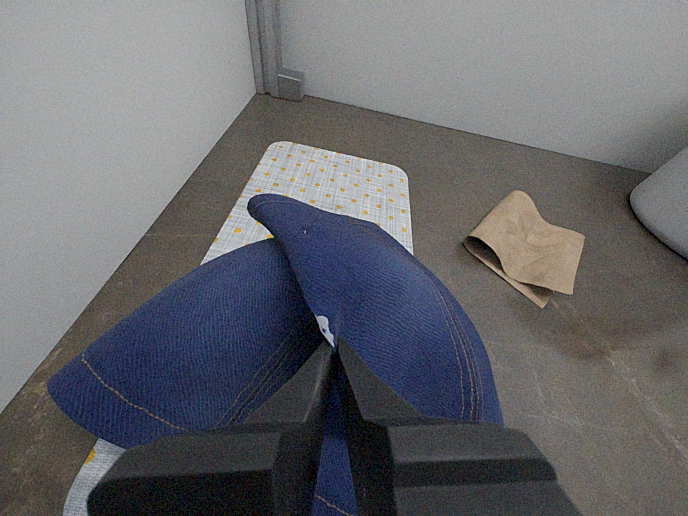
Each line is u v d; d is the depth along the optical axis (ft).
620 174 1.638
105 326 0.588
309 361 0.302
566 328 0.824
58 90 0.473
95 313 0.601
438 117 1.552
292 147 1.149
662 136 1.537
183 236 0.771
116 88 0.585
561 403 0.673
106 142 0.582
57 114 0.477
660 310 0.953
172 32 0.726
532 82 1.366
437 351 0.444
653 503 0.576
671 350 0.848
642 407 0.709
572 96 1.404
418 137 1.447
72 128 0.507
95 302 0.615
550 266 0.890
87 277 0.593
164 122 0.752
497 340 0.751
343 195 1.013
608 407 0.691
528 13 1.154
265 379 0.467
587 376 0.735
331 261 0.395
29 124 0.439
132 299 0.634
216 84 0.997
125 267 0.680
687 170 1.143
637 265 1.093
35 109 0.444
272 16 1.141
